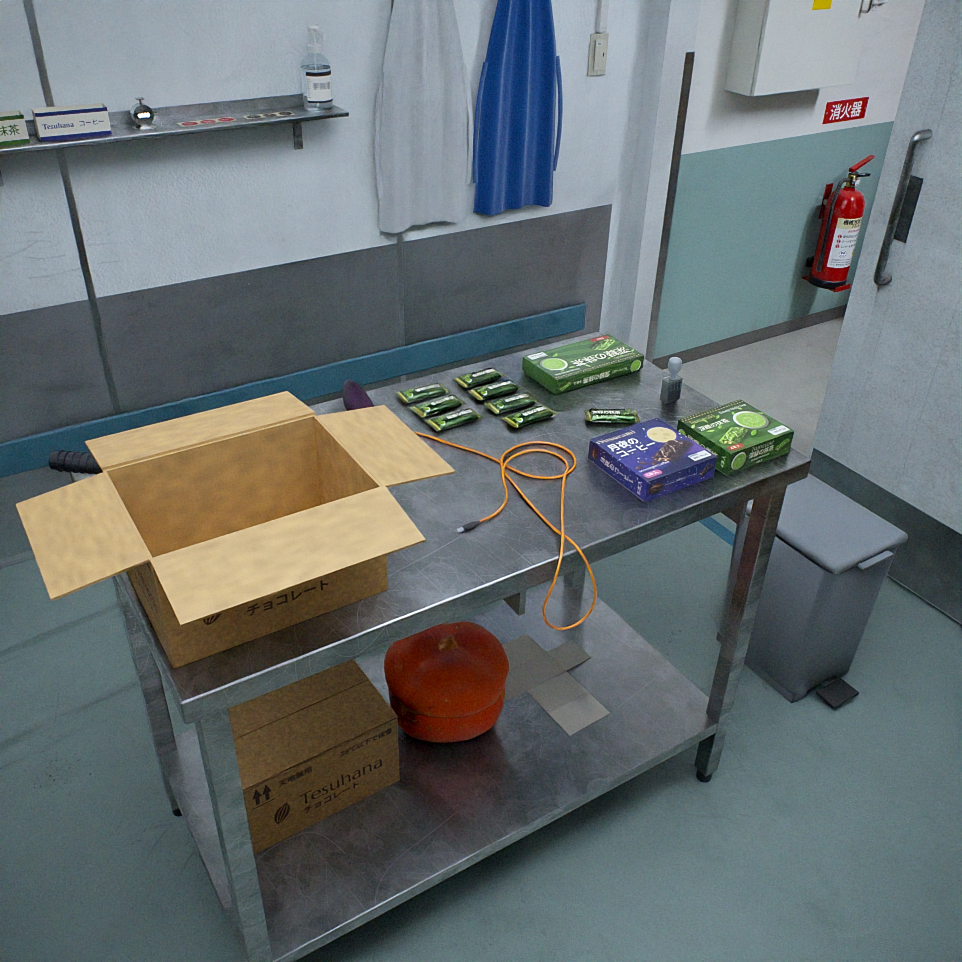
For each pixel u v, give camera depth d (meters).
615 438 1.590
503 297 3.169
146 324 2.555
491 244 3.038
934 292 2.332
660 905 1.844
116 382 2.588
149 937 1.764
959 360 2.325
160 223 2.446
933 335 2.367
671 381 1.748
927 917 1.837
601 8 2.816
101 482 1.210
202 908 1.815
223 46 2.320
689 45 2.976
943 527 2.496
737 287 3.786
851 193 3.683
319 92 2.404
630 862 1.922
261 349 2.777
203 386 2.735
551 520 1.457
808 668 2.226
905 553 2.624
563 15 2.780
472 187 2.898
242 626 1.200
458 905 1.834
